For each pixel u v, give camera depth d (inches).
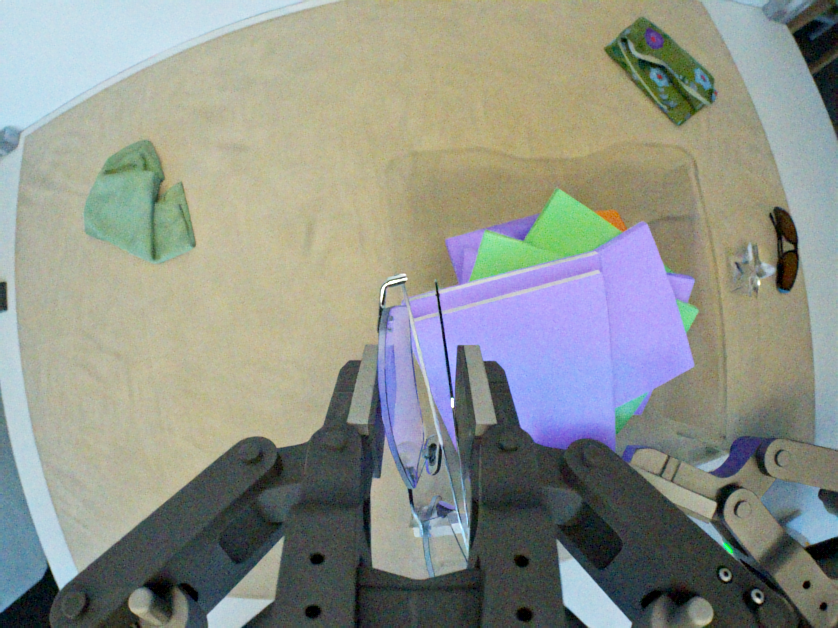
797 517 15.60
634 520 2.11
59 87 17.15
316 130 18.03
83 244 18.16
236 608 16.96
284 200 17.89
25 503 49.04
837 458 2.28
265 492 2.74
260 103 18.20
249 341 17.62
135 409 17.61
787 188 17.30
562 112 17.79
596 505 2.40
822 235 17.08
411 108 17.96
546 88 17.88
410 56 18.13
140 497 17.37
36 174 18.61
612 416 12.62
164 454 17.46
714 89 17.12
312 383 17.46
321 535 2.02
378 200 17.77
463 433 3.68
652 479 3.22
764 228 17.21
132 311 17.86
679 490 3.05
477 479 3.09
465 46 18.09
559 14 18.12
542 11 18.15
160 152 18.26
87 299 17.99
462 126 17.86
